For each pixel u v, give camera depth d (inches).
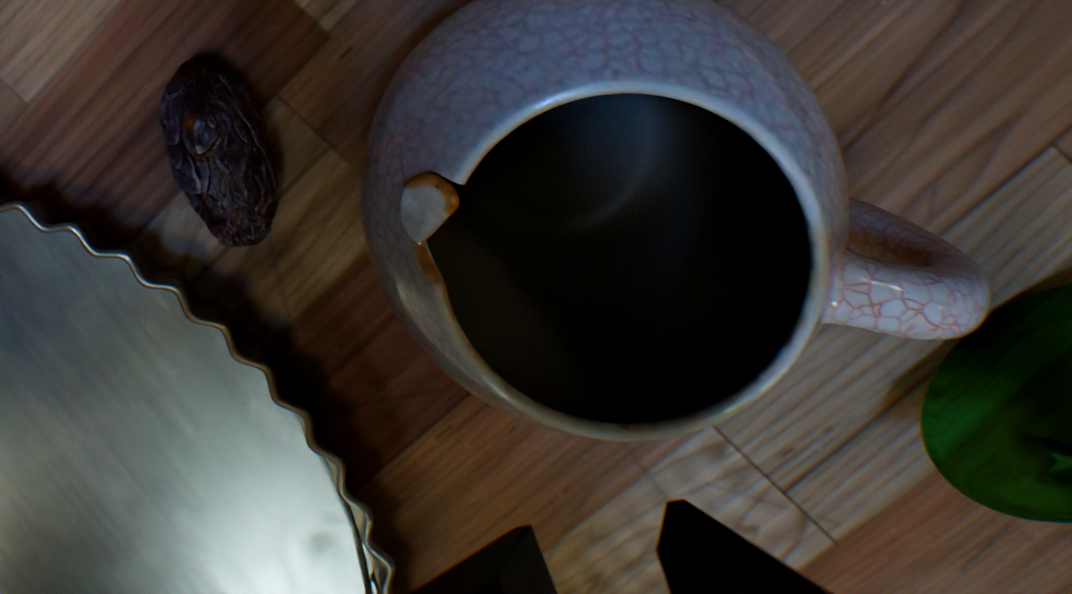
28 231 10.74
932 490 9.32
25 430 11.11
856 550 9.55
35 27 10.45
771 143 6.02
